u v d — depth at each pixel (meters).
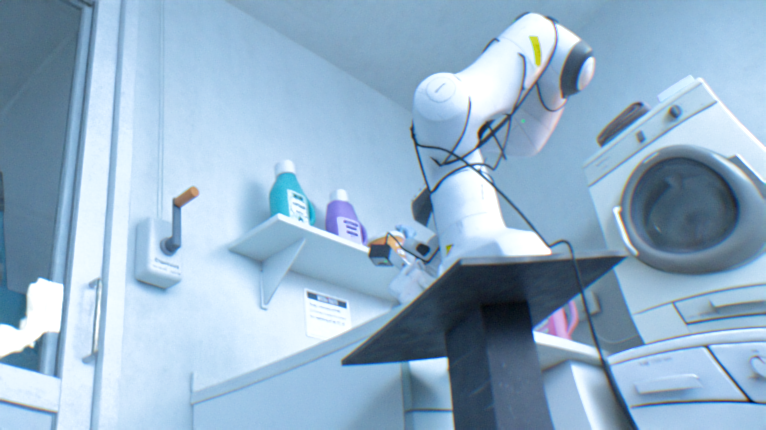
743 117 1.611
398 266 1.325
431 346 0.872
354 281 1.838
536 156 2.376
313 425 1.035
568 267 0.704
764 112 1.575
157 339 1.421
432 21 2.427
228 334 1.535
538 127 1.127
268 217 1.870
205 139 1.919
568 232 2.059
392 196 2.315
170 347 1.426
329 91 2.480
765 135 1.553
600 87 2.180
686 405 1.122
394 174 2.412
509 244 0.754
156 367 1.372
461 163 1.008
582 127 2.201
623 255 0.697
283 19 2.470
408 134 2.668
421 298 0.743
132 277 1.493
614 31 2.196
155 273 1.462
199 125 1.941
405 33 2.480
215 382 1.406
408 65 2.600
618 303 1.723
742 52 1.677
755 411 1.056
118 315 1.399
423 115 0.978
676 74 1.852
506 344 0.721
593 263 0.703
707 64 1.758
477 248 0.805
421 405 0.891
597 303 1.788
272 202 1.762
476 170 0.864
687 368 1.139
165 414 1.304
